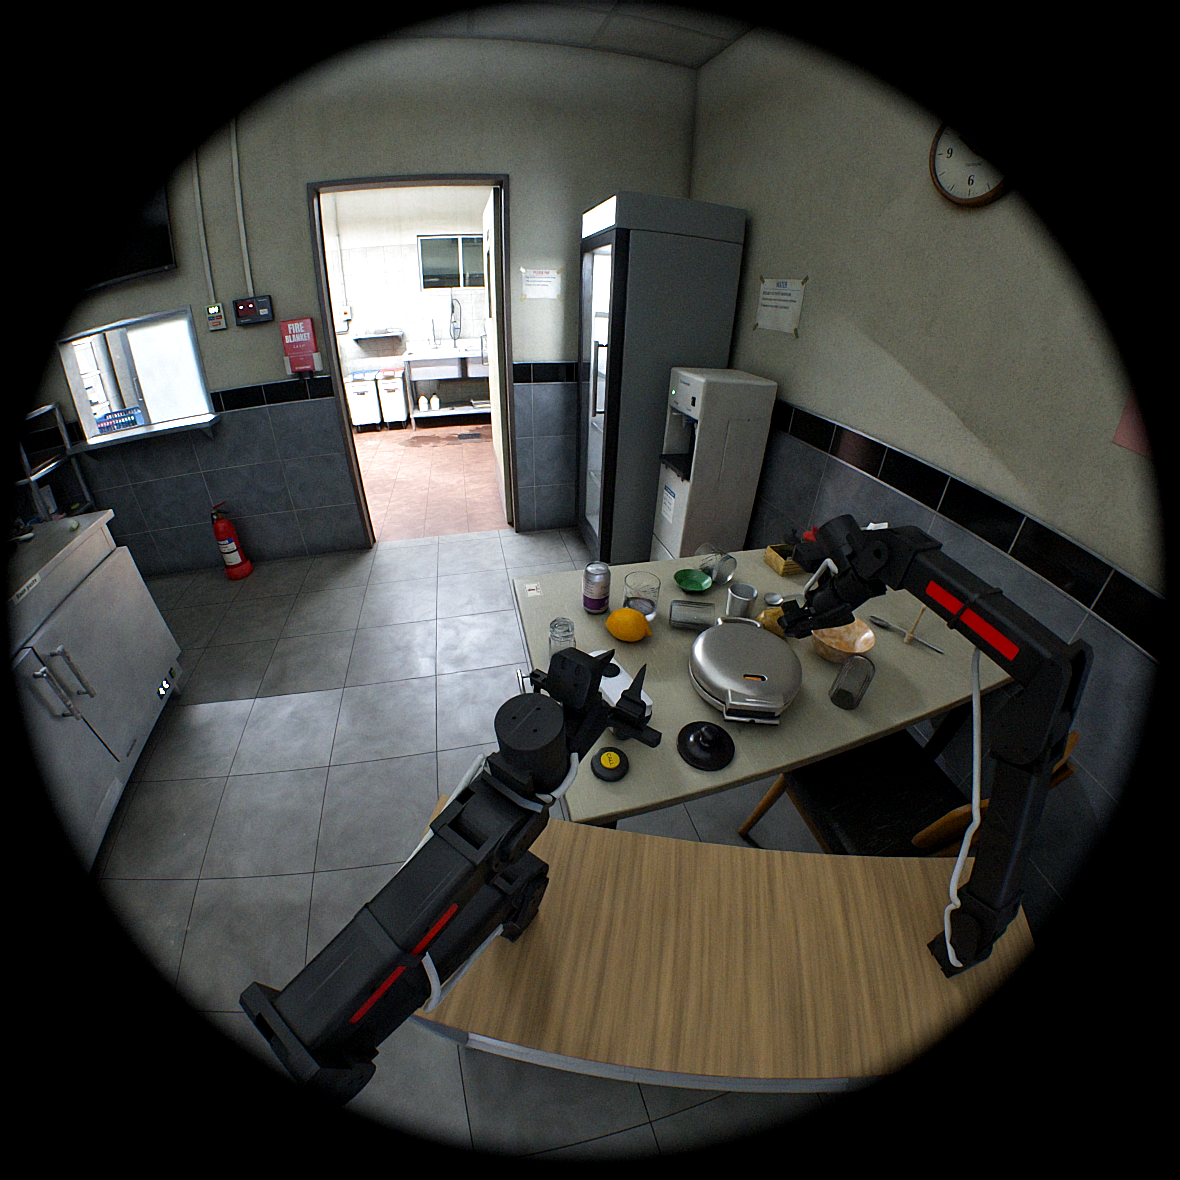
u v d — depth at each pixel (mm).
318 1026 230
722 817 1394
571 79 1690
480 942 404
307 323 1995
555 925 512
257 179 1585
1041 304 758
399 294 4789
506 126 1765
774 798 1166
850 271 1301
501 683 1879
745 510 2016
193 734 1522
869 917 502
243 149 1483
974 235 863
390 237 4422
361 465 4122
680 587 1173
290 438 2307
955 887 414
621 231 1617
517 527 2994
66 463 1913
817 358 1546
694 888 554
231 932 970
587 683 415
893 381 1246
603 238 1752
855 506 1482
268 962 928
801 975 450
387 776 1477
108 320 1658
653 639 1019
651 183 2068
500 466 3142
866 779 1008
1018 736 348
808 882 553
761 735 797
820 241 1389
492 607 2319
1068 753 642
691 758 747
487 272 2727
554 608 1106
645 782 716
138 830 1153
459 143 1762
